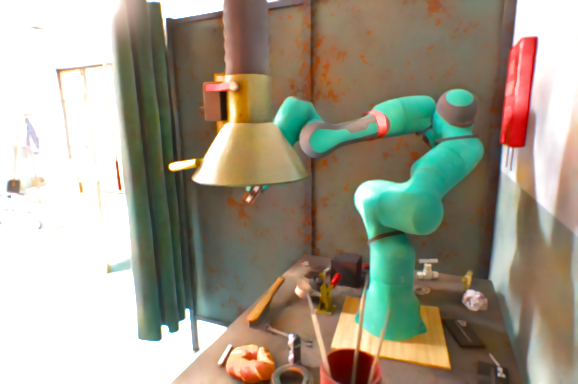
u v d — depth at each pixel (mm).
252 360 775
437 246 1506
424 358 809
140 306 1755
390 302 871
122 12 1455
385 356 819
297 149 1679
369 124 966
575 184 590
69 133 7576
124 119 1547
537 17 931
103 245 3308
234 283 1990
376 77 1473
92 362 2118
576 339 542
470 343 861
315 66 1567
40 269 3522
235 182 696
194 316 2152
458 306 1049
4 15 5078
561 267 627
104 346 2270
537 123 856
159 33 1654
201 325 2488
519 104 947
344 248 1680
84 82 7096
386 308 877
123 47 1478
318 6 1512
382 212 838
